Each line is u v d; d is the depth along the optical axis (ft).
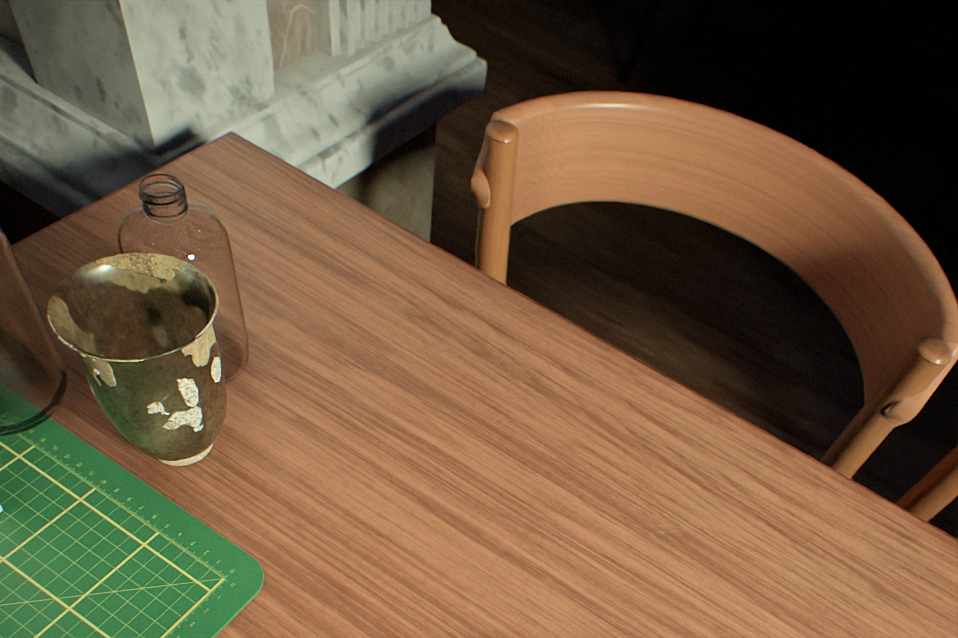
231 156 2.190
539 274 5.864
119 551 1.458
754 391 5.552
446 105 3.280
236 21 2.385
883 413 2.244
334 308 1.926
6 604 1.366
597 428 1.854
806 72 7.938
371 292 1.980
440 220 6.021
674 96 7.764
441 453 1.731
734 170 2.594
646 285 6.012
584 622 1.556
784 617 1.645
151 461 1.591
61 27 2.232
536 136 2.439
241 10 2.380
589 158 2.591
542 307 2.061
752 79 6.987
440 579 1.554
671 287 6.051
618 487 1.764
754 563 1.711
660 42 8.377
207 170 2.138
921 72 7.670
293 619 1.453
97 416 1.629
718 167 2.605
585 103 2.446
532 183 2.560
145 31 2.145
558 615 1.554
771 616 1.641
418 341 1.912
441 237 5.909
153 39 2.178
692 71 8.130
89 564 1.434
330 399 1.763
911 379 2.117
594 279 5.944
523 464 1.754
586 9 8.514
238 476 1.607
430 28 3.174
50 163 2.479
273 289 1.926
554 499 1.714
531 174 2.531
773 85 8.271
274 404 1.727
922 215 7.307
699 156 2.596
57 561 1.426
